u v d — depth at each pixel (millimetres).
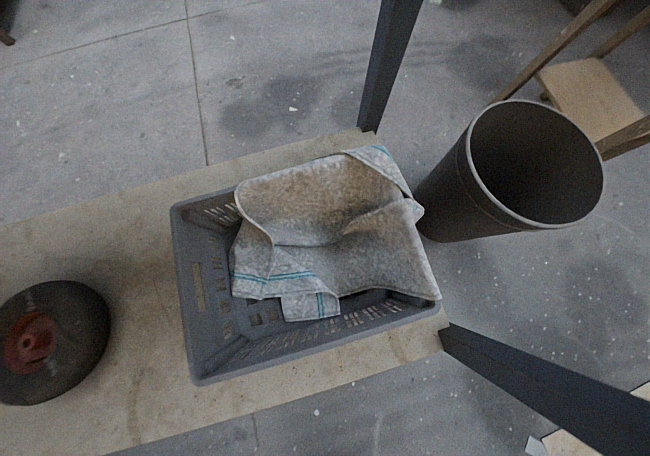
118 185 770
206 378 271
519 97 855
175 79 890
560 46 560
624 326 638
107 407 406
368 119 507
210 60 913
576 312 650
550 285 672
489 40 935
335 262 451
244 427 585
